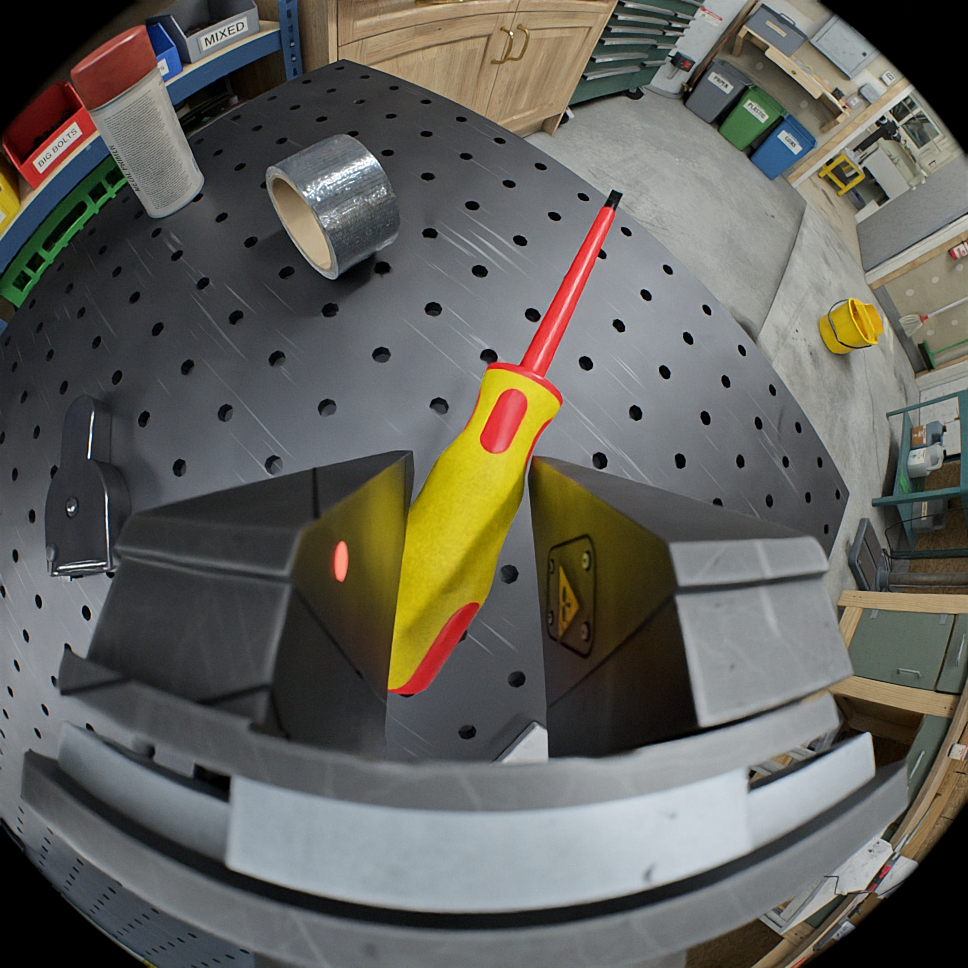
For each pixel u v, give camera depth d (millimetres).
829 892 262
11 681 151
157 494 218
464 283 275
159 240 234
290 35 329
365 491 65
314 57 417
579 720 61
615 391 285
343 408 249
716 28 915
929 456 1212
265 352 243
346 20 339
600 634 56
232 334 240
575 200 307
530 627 253
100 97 80
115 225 225
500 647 248
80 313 216
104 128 110
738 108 1400
